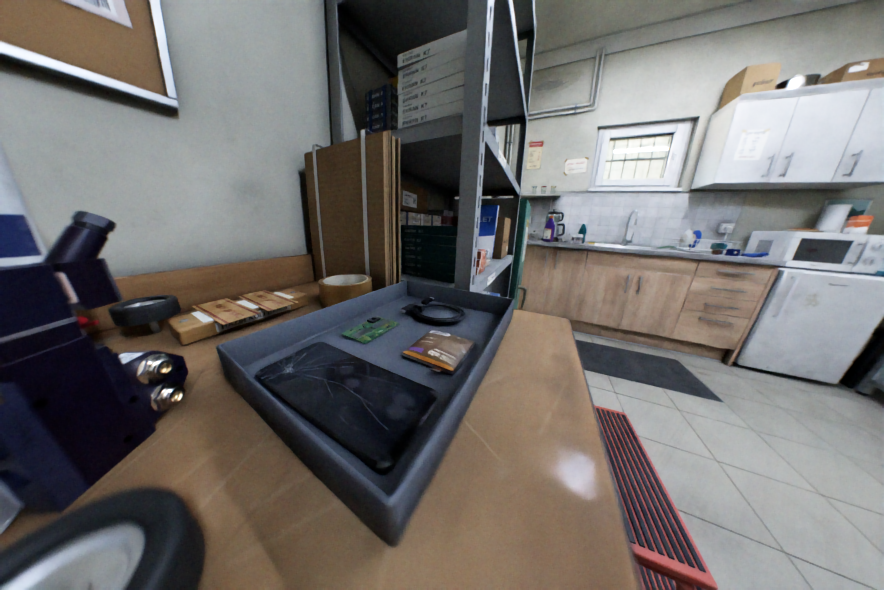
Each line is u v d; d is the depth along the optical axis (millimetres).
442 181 933
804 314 1255
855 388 1254
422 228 521
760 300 1367
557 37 1774
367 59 578
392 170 379
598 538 88
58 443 86
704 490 743
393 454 121
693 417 1078
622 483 411
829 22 1193
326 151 408
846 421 1007
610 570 78
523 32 854
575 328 2096
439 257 511
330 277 388
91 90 222
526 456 127
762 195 1549
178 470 108
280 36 385
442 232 495
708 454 878
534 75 2103
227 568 75
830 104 1140
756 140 1334
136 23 234
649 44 1643
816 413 1068
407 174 818
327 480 103
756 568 538
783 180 1315
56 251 91
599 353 1716
